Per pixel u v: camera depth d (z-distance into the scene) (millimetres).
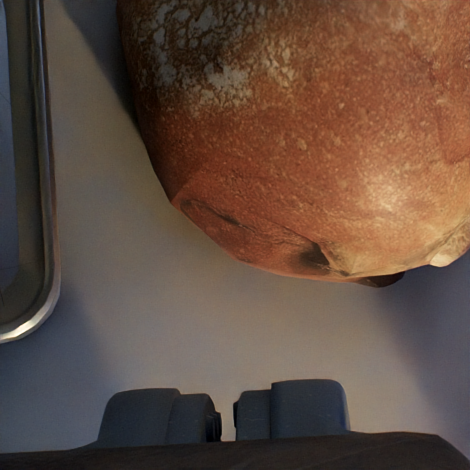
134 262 260
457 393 267
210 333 261
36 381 254
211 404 119
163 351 259
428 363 267
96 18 266
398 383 266
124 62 266
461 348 269
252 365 261
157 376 258
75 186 261
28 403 253
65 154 261
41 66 237
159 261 261
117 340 258
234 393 260
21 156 255
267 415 108
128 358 257
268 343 262
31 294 251
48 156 235
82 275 258
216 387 260
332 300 266
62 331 256
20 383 253
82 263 259
